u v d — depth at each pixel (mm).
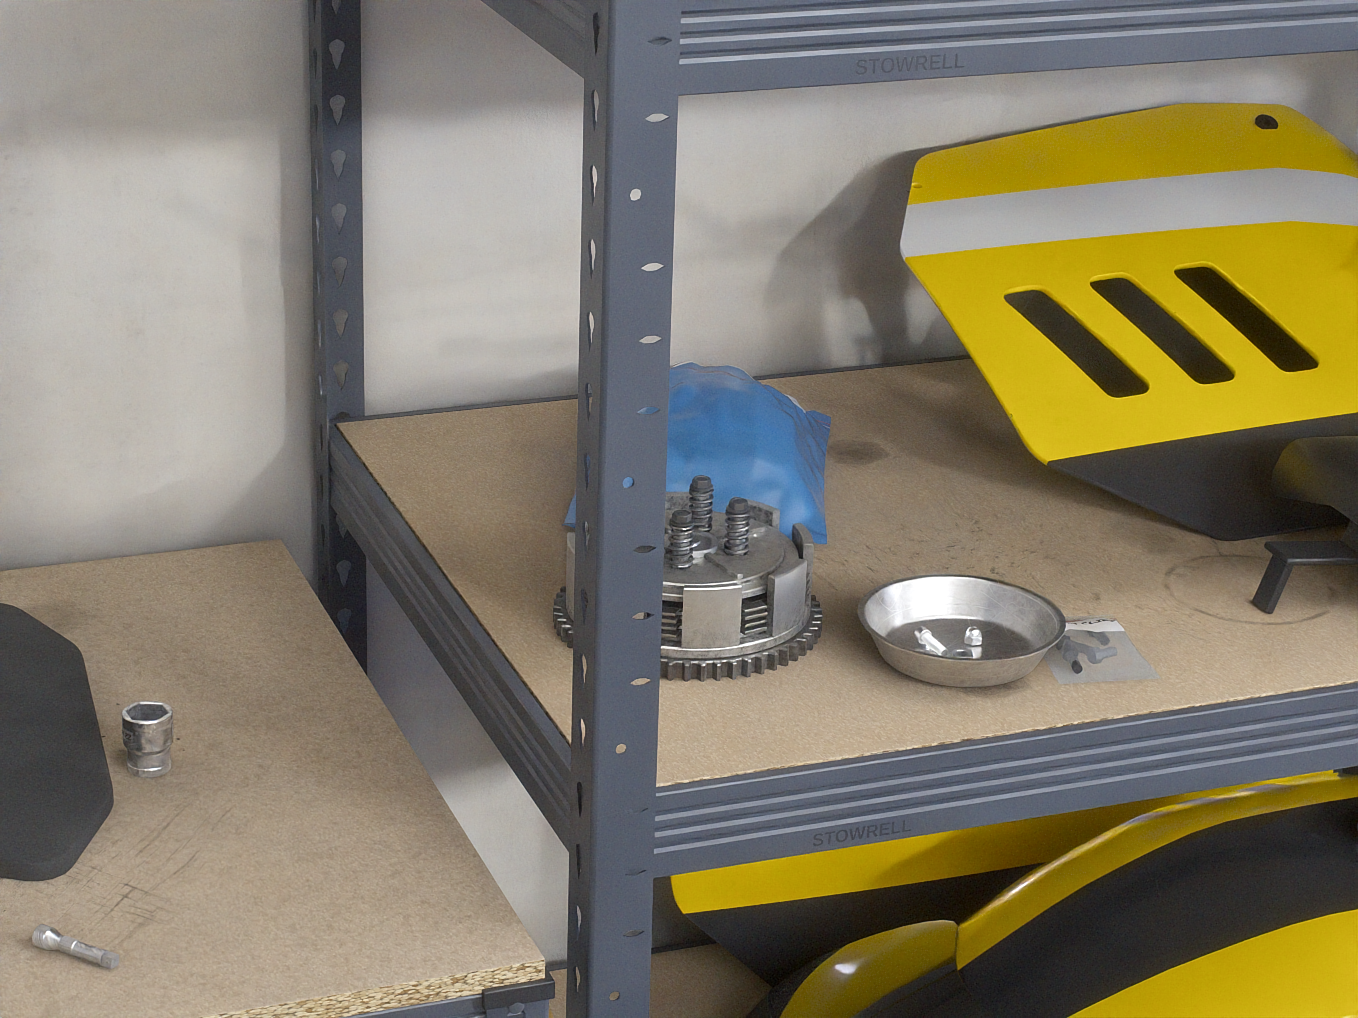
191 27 1977
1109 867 2111
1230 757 1734
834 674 1743
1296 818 2138
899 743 1664
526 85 2076
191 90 1993
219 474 2104
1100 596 1857
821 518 1939
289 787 1773
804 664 1754
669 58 1441
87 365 2039
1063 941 2054
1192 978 1987
